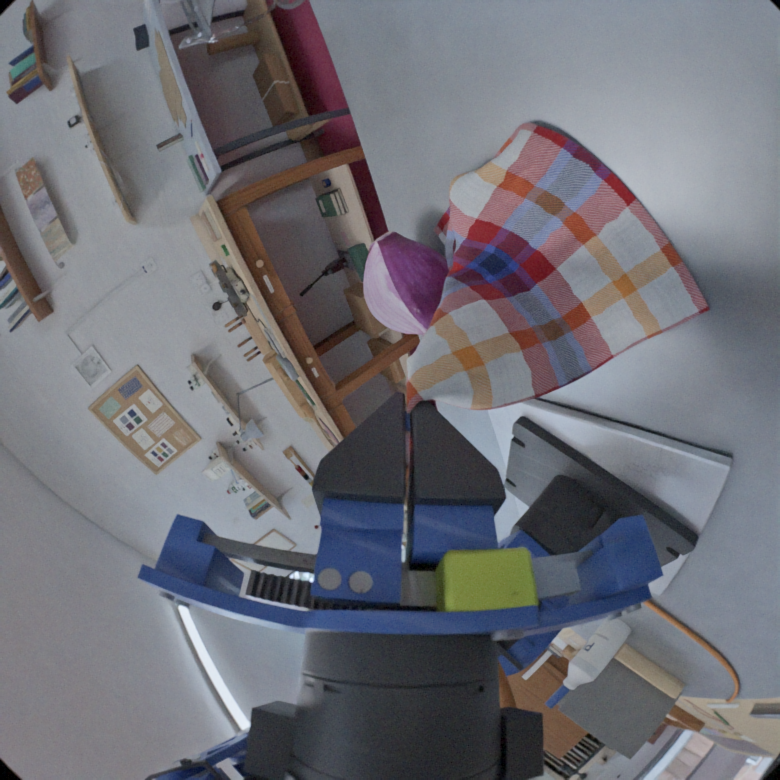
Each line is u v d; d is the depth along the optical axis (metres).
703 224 0.071
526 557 0.065
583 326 0.147
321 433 2.594
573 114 0.085
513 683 1.392
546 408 0.214
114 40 0.458
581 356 0.146
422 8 0.081
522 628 0.055
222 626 2.066
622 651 0.304
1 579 0.427
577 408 0.197
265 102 1.200
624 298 0.124
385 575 0.071
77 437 1.348
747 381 0.081
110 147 0.872
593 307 0.141
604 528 0.181
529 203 0.127
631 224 0.098
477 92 0.109
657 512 0.154
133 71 0.683
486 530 0.077
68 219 0.901
